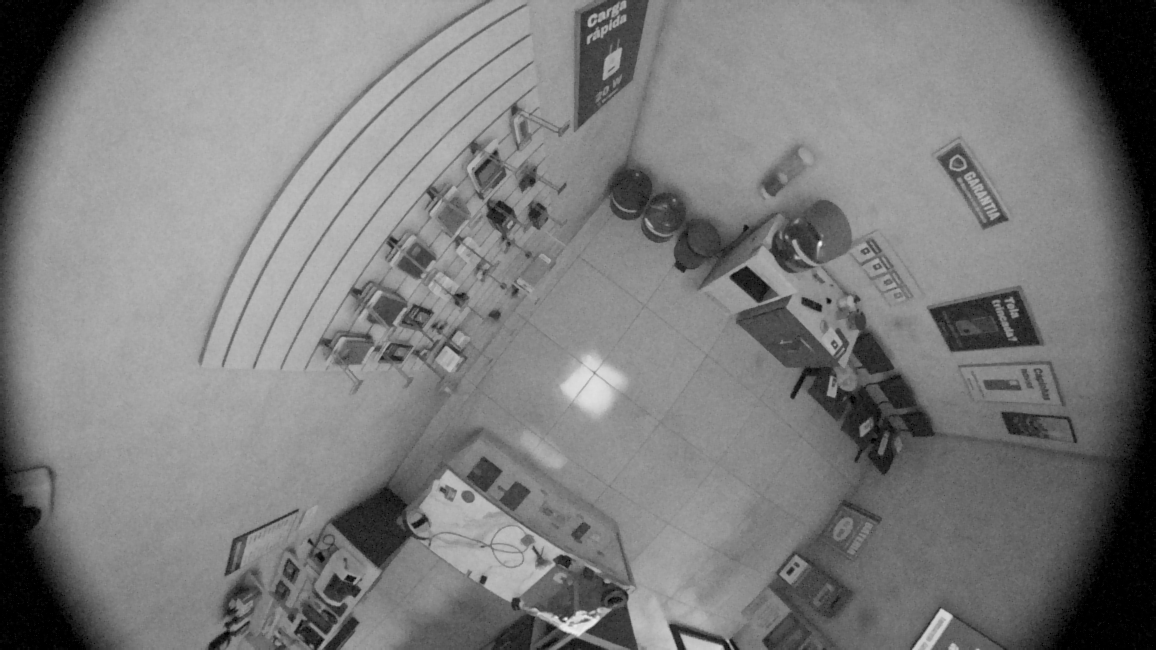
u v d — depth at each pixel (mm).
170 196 193
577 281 2531
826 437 2363
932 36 318
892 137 718
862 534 1772
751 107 1197
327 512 1396
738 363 2454
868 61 560
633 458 2378
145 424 244
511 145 946
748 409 2410
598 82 1078
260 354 522
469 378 2451
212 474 458
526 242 1687
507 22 519
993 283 625
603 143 1655
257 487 685
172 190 192
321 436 993
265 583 913
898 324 1426
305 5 196
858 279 1517
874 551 1519
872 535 1664
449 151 730
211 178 247
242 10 136
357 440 1330
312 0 198
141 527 233
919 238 922
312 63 282
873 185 981
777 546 2245
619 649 1371
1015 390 685
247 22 151
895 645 757
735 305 2219
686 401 2424
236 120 233
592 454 2384
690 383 2440
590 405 2427
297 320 601
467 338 1614
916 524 1291
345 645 2039
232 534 584
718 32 930
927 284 1030
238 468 567
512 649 1690
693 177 1996
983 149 402
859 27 482
